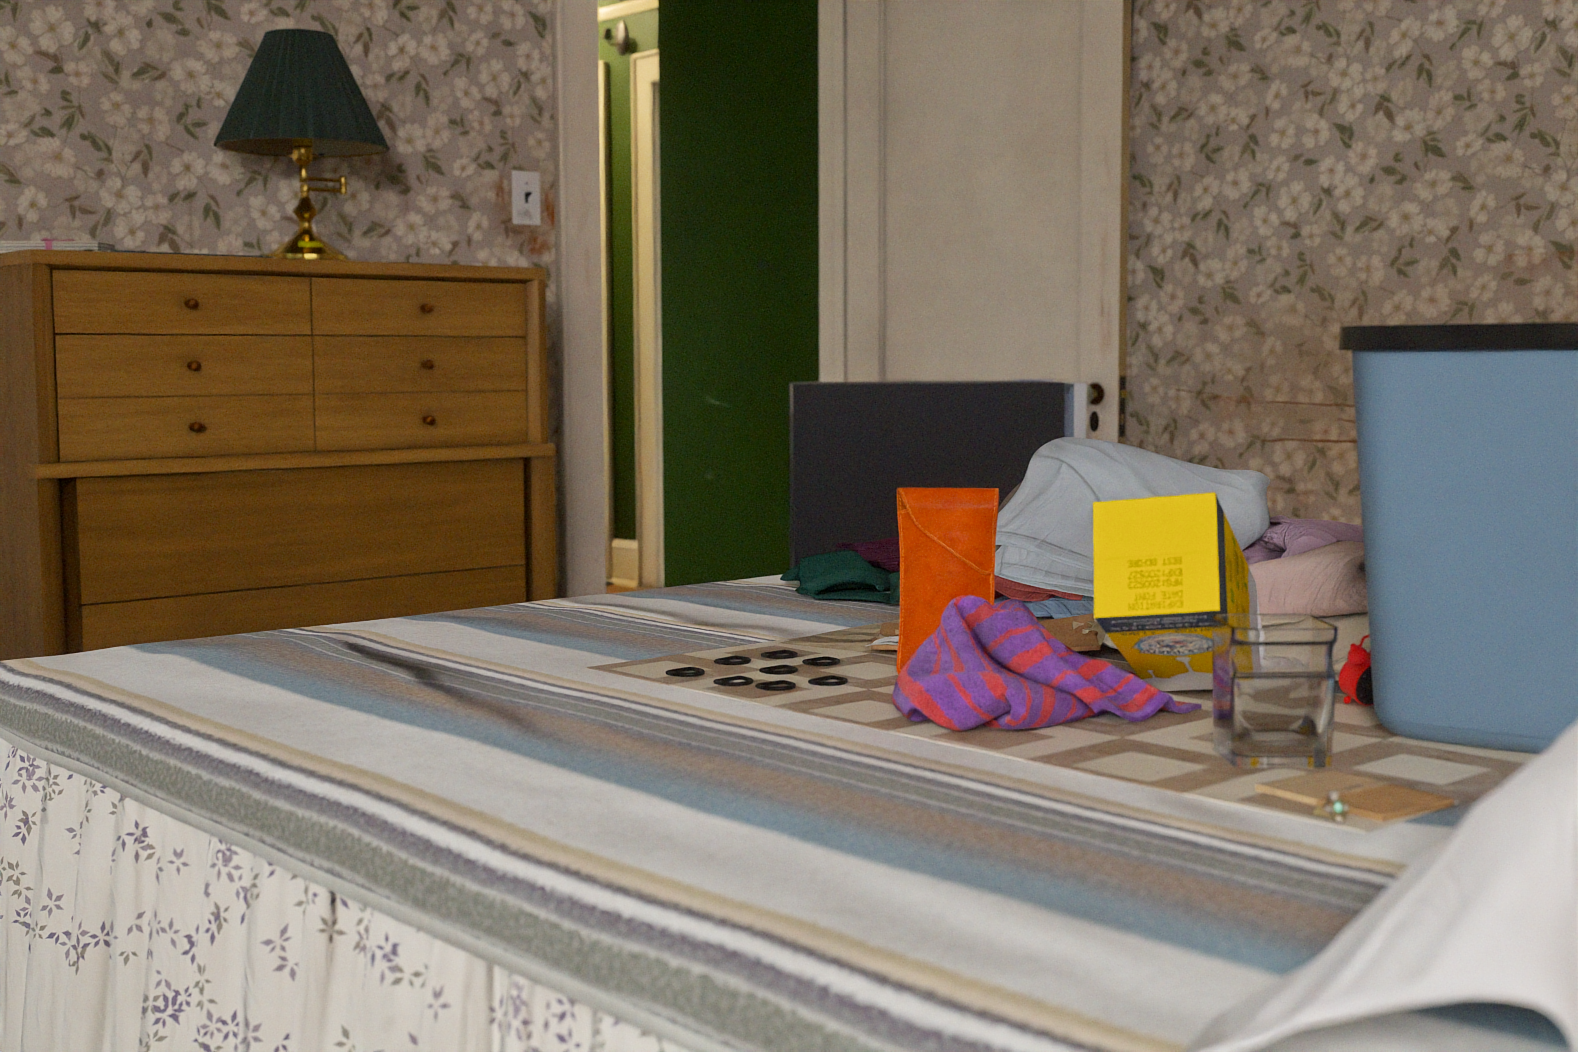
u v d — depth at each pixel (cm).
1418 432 125.9
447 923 105.9
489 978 107.7
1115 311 406.1
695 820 109.6
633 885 97.1
